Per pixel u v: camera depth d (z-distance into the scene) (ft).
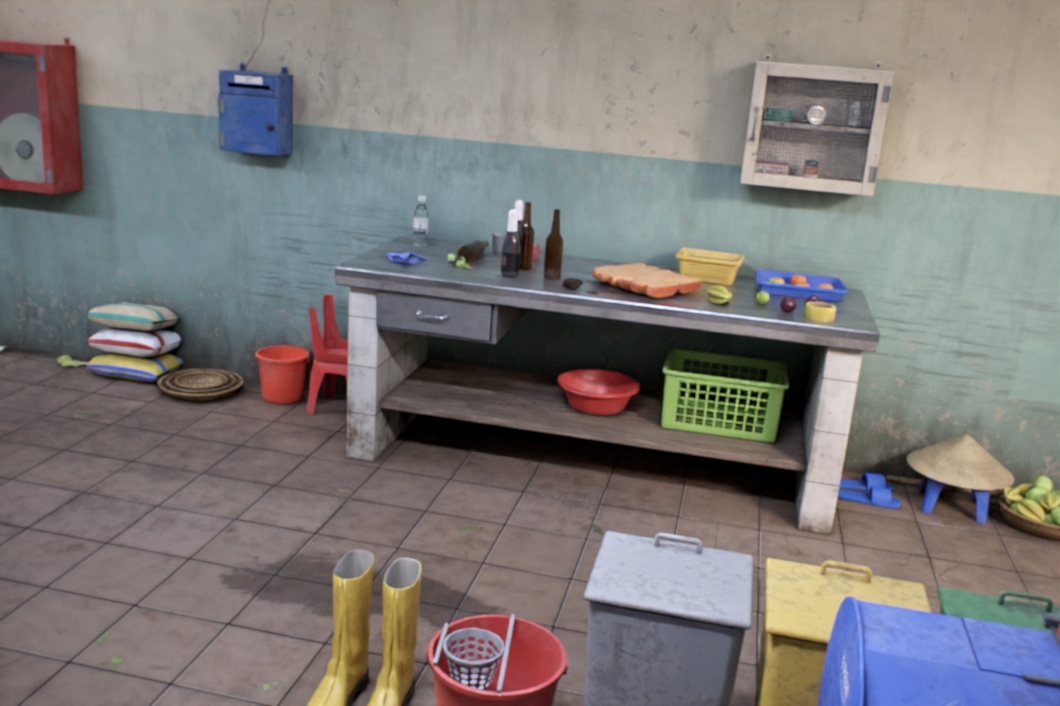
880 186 13.172
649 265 14.138
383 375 13.361
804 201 13.437
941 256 13.237
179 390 15.029
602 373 14.060
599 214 14.102
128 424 14.065
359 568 8.646
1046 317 13.150
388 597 8.201
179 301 15.983
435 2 13.819
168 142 15.282
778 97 13.140
